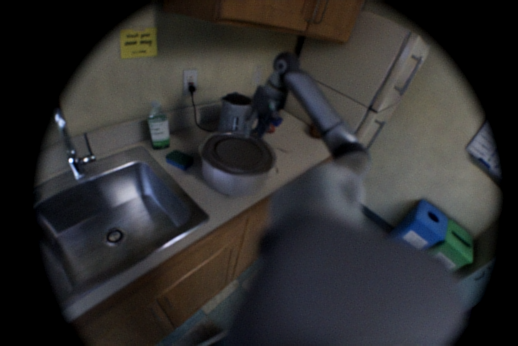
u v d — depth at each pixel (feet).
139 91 2.479
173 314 2.945
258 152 2.720
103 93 2.157
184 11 1.794
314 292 0.382
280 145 3.675
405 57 2.931
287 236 0.463
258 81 3.923
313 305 0.365
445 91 4.356
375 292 0.409
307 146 3.878
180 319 3.377
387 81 3.294
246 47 3.223
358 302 0.387
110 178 2.435
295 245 0.444
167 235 2.023
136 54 2.142
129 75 2.255
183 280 2.430
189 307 3.399
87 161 2.177
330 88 4.022
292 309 0.352
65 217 2.205
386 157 6.134
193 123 3.410
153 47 2.232
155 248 1.898
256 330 0.318
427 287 0.445
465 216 5.235
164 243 1.955
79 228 2.359
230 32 2.835
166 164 2.695
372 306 0.387
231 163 2.436
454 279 0.481
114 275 1.639
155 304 2.260
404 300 0.410
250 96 4.056
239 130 3.062
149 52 2.236
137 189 2.845
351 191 0.886
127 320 1.982
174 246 1.974
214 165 2.301
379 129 3.863
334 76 3.848
